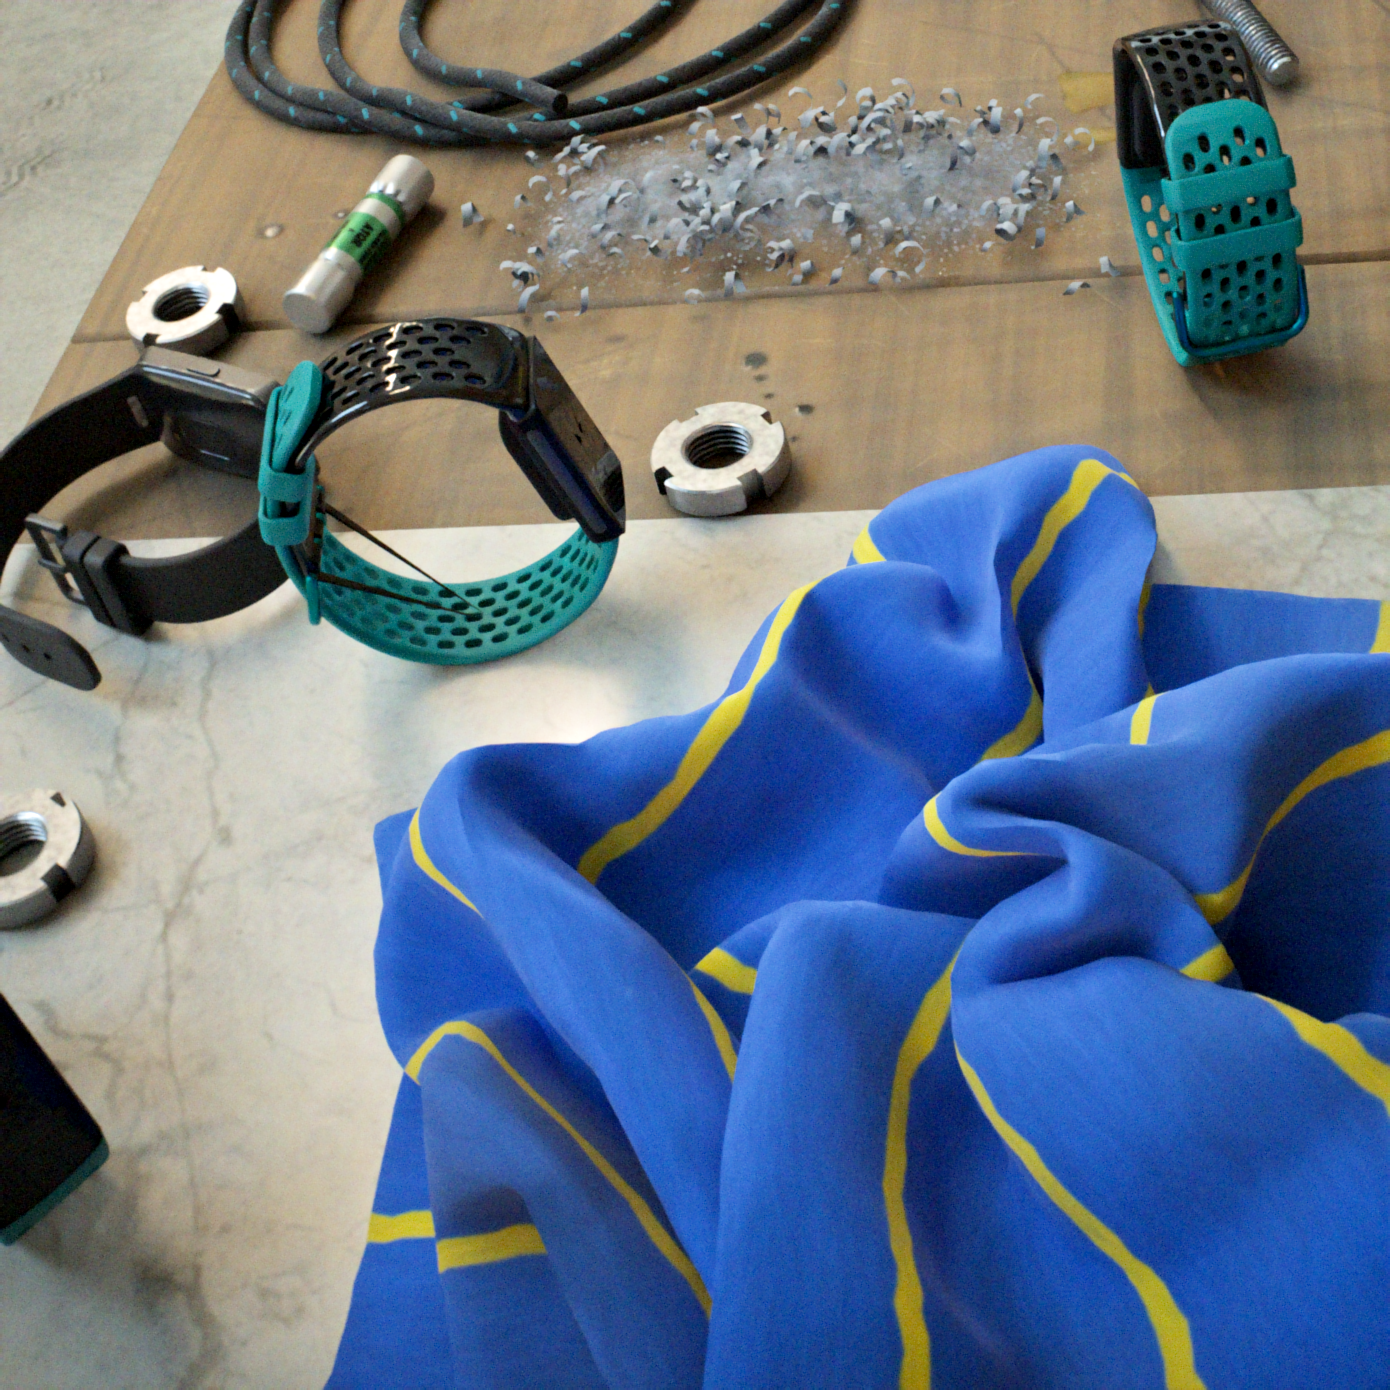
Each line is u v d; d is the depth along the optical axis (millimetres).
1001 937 330
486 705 434
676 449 469
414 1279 335
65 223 2215
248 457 484
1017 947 330
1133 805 330
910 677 387
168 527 490
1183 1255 316
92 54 2467
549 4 632
